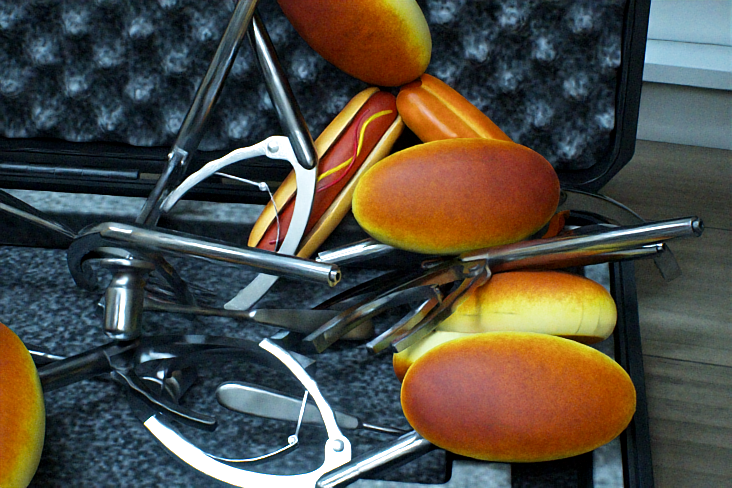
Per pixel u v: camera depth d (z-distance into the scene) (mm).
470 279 985
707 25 1366
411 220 1009
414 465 965
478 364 902
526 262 985
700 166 1379
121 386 1021
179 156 1080
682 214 1317
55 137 1172
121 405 1005
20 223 1134
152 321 1077
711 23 1365
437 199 1006
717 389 1132
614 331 1042
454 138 1078
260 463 947
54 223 1059
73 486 945
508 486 902
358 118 1090
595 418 900
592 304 959
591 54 1116
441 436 904
